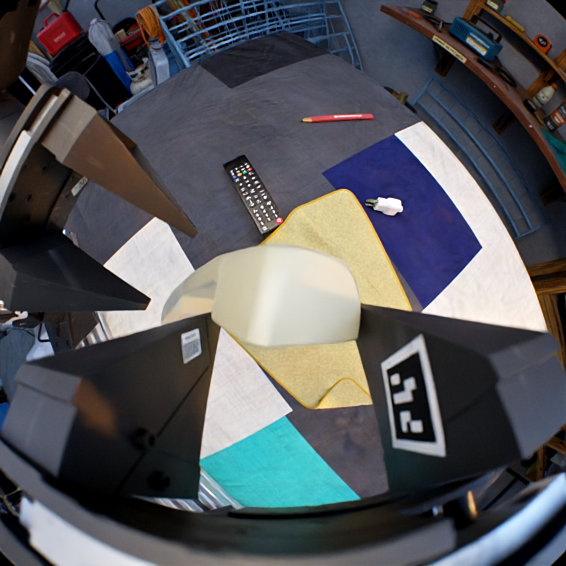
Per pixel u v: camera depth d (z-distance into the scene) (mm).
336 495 338
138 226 407
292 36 463
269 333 69
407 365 57
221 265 113
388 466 62
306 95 426
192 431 69
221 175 410
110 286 119
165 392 57
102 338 351
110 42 707
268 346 69
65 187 89
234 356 375
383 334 75
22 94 638
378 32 799
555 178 505
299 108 422
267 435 359
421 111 1070
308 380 366
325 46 1233
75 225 418
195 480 61
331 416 359
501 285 366
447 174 395
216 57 460
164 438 51
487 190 998
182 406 66
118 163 75
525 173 674
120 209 414
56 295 82
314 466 348
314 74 435
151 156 424
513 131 598
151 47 734
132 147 106
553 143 323
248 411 365
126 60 950
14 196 50
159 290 392
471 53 382
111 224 411
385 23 701
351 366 365
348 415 357
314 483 344
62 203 95
